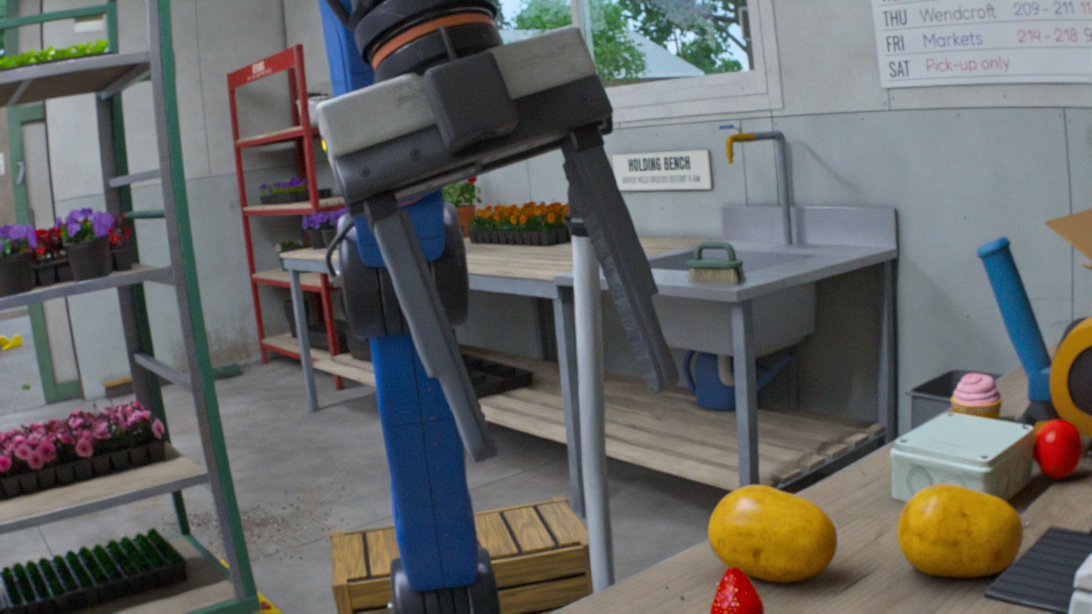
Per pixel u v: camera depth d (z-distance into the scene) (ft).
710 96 10.708
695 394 11.037
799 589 2.265
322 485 11.800
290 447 13.527
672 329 9.225
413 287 1.408
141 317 8.335
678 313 9.107
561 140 1.555
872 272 9.478
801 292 9.025
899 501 2.701
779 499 2.300
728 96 10.498
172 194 6.702
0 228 6.384
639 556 8.956
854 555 2.401
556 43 1.441
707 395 10.655
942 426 2.769
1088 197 7.316
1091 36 6.857
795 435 9.487
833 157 9.586
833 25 9.206
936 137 8.543
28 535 10.379
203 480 7.123
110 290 17.661
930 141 8.608
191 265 6.833
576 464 9.957
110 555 7.792
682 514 9.848
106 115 8.052
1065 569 1.728
